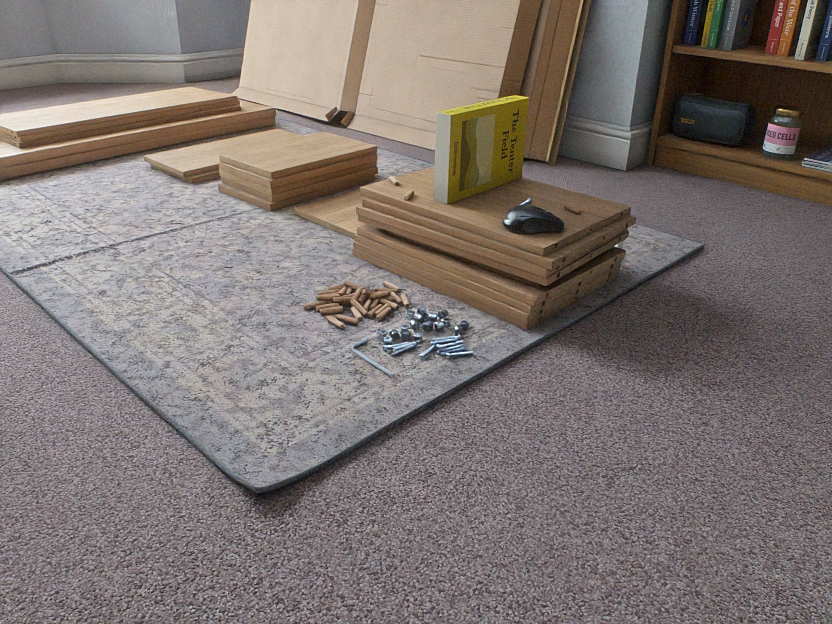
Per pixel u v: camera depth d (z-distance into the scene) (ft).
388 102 7.653
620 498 2.741
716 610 2.277
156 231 5.033
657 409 3.274
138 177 6.155
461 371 3.483
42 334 3.760
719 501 2.734
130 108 7.086
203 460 2.887
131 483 2.753
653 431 3.125
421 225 4.267
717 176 6.545
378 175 6.326
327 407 3.192
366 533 2.553
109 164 6.490
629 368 3.587
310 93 8.403
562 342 3.807
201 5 10.136
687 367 3.606
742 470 2.899
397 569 2.409
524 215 3.891
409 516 2.634
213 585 2.328
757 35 6.664
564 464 2.915
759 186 6.314
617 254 4.329
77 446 2.943
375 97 7.776
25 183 5.959
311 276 4.419
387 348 3.630
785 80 6.629
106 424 3.082
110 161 6.576
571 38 6.511
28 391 3.288
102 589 2.299
